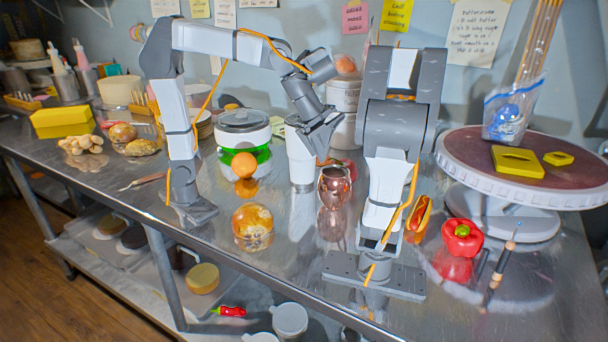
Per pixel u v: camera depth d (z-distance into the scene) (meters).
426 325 0.535
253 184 0.937
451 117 1.129
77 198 1.844
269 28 1.351
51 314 1.594
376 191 0.469
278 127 1.241
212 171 1.009
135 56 1.896
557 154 0.697
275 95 1.486
